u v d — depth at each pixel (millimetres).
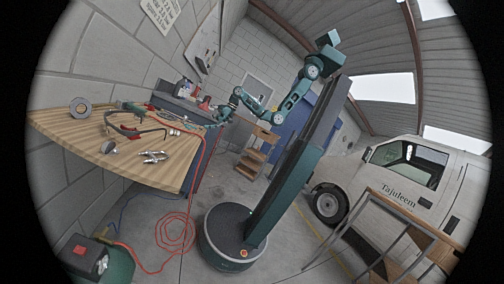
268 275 651
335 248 1161
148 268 367
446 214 415
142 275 316
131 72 405
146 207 695
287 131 3591
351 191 1476
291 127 3607
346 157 1747
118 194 578
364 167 1438
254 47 2410
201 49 1102
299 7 1468
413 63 1055
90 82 214
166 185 214
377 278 534
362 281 687
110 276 137
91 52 169
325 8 1254
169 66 735
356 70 2136
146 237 513
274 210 612
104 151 160
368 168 1383
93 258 112
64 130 110
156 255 457
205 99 1587
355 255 1093
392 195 992
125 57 324
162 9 342
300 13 1567
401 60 1201
